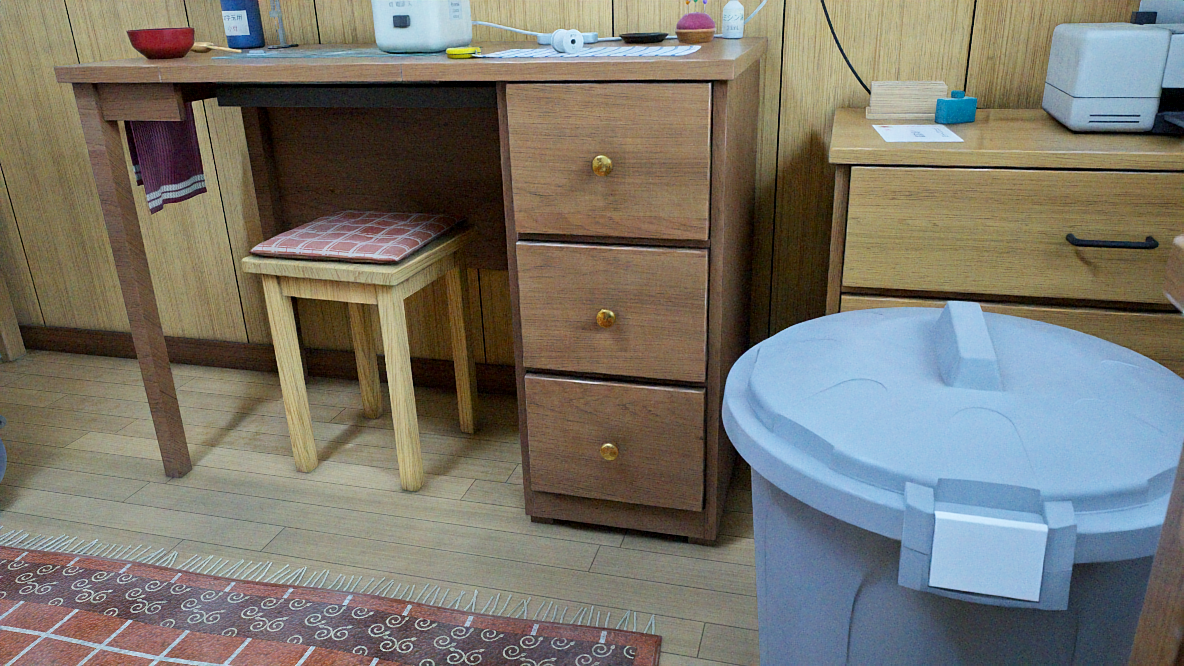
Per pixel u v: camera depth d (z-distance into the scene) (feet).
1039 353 2.720
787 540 2.663
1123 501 2.150
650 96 3.883
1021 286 3.995
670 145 3.938
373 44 5.723
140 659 4.057
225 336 7.211
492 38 5.699
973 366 2.471
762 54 4.924
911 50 5.057
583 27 5.515
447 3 4.605
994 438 2.283
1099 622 2.333
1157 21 4.401
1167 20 4.389
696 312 4.196
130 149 5.410
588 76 3.911
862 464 2.306
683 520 4.710
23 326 7.739
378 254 4.846
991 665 2.380
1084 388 2.459
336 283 5.036
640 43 4.926
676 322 4.243
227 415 6.456
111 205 4.974
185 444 5.646
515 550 4.789
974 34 4.940
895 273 4.128
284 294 5.197
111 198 4.956
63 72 4.665
